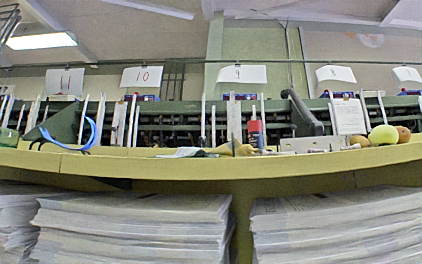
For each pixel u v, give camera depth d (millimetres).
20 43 2360
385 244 428
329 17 3165
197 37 3528
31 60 3358
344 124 1366
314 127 911
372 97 1538
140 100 1386
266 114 1477
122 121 1159
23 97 3137
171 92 3786
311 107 1435
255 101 1395
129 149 711
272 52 2795
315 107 1440
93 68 3704
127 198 510
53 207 352
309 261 390
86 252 320
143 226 374
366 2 3019
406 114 1540
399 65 3035
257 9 3017
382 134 590
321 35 3041
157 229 375
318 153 484
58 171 360
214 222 418
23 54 3108
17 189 403
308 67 2724
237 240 687
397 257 414
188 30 3319
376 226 455
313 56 2863
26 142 620
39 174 632
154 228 376
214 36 2773
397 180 880
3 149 340
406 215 475
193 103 1325
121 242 349
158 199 536
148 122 1358
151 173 406
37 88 3284
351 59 2939
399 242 432
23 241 300
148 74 1495
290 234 431
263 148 721
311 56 2859
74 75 1393
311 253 410
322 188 826
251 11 2994
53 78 1352
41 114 1118
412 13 3287
